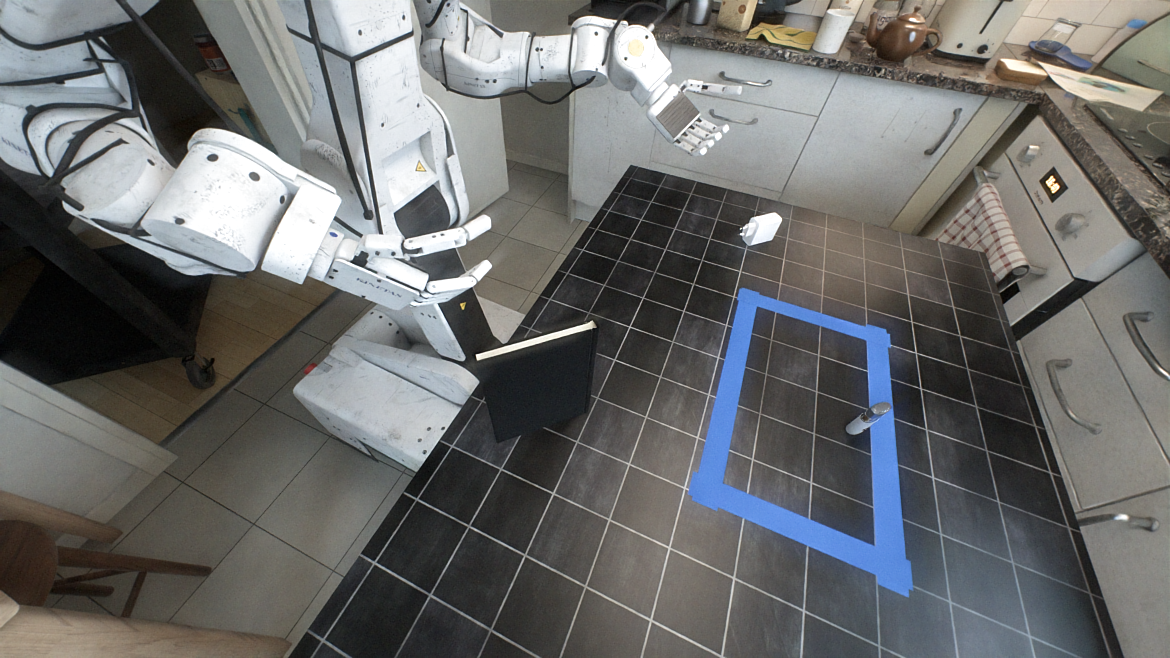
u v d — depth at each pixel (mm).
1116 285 788
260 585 1091
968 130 1255
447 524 537
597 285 834
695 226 974
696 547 530
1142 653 577
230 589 1083
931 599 502
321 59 431
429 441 970
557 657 454
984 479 601
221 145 333
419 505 551
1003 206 1112
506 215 2186
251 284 1797
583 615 479
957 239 1135
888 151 1374
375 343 1102
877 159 1402
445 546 521
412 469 1065
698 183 1098
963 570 523
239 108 1456
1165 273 676
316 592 1086
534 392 539
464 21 781
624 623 476
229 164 332
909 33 1161
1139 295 742
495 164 2129
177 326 1335
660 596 494
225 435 1353
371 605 479
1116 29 1285
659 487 577
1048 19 1325
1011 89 1128
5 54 394
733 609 488
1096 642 480
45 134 376
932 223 1523
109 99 448
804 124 1415
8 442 946
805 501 572
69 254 1033
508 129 2424
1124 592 619
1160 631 567
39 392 957
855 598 500
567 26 1907
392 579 496
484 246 2016
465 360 948
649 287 836
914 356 744
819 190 1547
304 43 489
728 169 1627
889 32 1189
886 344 760
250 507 1214
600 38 763
